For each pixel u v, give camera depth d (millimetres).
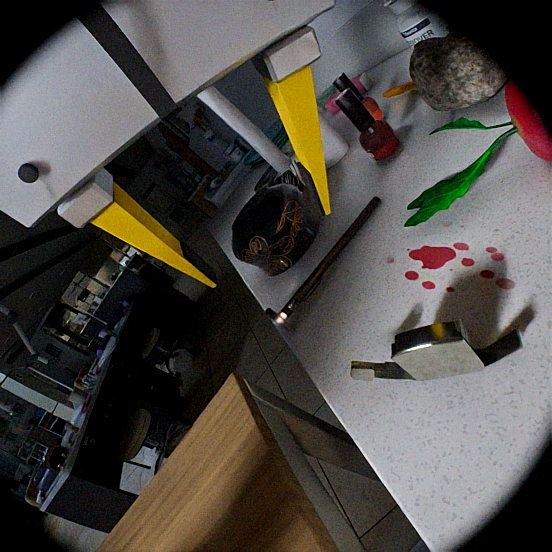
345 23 470
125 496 1388
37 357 2438
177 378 2722
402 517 785
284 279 295
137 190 8718
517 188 138
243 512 191
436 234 170
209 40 71
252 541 170
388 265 189
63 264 6239
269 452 209
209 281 167
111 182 114
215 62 76
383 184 251
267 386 1710
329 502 192
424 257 167
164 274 6865
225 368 2254
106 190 106
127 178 7494
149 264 6711
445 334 101
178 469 289
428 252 167
